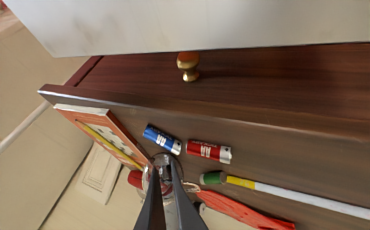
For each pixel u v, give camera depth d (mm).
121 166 661
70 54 157
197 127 139
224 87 164
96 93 186
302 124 103
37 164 544
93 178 631
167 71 207
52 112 572
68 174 653
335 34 70
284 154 122
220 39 91
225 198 283
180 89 179
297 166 129
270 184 175
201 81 179
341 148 96
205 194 315
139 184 354
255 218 273
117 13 103
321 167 118
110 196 594
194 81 182
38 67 519
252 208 284
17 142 487
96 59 281
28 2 124
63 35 139
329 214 179
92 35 126
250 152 139
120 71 238
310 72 148
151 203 102
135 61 245
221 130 129
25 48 483
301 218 226
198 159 197
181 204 96
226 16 81
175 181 111
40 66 523
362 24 65
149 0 89
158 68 217
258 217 268
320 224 215
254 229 435
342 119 98
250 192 221
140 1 91
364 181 112
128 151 261
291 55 168
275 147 120
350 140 91
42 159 557
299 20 71
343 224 186
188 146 153
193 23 90
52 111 572
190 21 89
